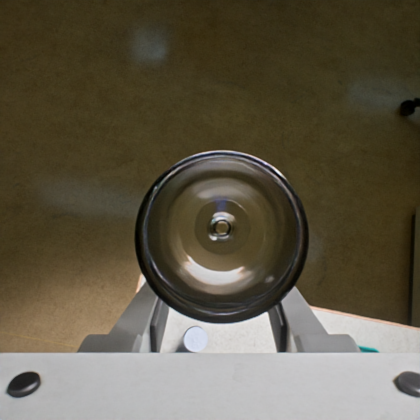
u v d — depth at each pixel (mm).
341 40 1604
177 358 85
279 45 1568
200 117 1444
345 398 73
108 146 1378
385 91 1553
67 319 1205
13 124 1367
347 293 1310
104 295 1235
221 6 1595
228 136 1433
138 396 74
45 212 1291
